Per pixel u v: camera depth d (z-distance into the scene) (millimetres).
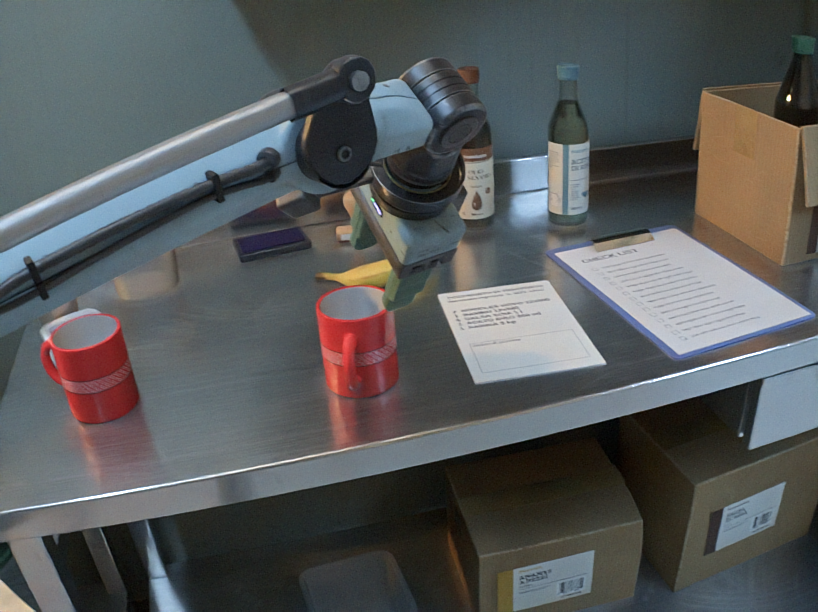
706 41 1338
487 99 1287
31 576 763
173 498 733
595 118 1352
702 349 862
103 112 1135
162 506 734
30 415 837
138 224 390
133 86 1131
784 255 1028
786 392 901
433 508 1658
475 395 825
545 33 1260
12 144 1116
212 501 746
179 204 394
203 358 926
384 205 567
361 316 874
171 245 414
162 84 1142
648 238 1124
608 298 983
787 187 990
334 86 391
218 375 891
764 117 1004
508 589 1273
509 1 1220
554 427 815
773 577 1347
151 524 1440
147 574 1458
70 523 716
